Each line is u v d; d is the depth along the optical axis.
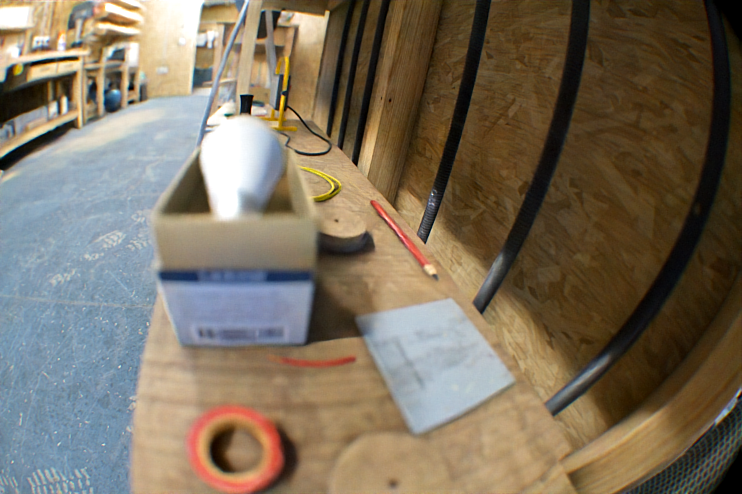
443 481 0.107
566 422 0.198
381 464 0.115
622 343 0.127
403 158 0.543
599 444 0.127
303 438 0.131
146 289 0.545
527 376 0.267
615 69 0.139
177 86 4.131
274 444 0.113
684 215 0.101
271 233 0.132
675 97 0.084
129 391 0.342
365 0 0.566
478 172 0.358
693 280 0.091
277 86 0.690
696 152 0.078
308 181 0.444
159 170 1.120
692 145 0.081
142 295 0.527
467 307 0.252
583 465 0.115
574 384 0.164
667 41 0.065
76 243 0.591
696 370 0.052
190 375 0.146
